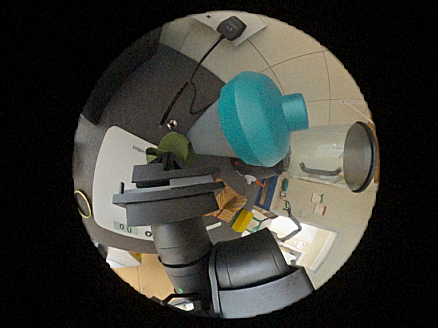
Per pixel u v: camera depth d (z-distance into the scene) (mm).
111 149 72
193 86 164
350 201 414
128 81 64
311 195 993
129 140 95
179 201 60
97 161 51
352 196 406
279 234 2245
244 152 63
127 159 96
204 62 155
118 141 80
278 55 86
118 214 76
